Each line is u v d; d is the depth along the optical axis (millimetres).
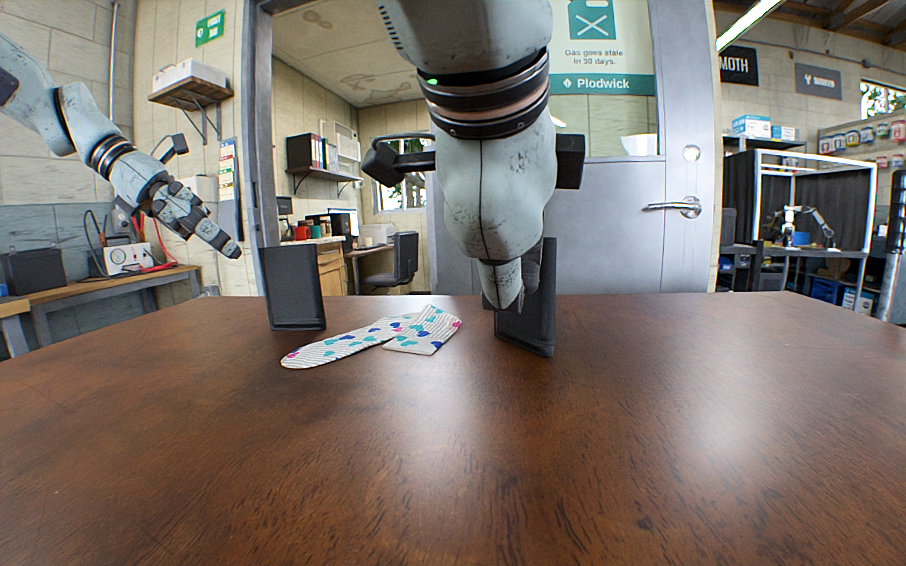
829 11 2430
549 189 168
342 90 3091
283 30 1858
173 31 1066
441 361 345
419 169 187
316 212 2982
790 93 2833
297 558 120
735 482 146
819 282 2819
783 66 2774
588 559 120
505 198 144
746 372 265
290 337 426
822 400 199
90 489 130
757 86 2898
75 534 99
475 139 137
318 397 270
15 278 651
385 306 583
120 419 206
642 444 193
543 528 140
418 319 462
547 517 146
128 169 276
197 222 330
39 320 624
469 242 165
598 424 221
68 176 925
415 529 142
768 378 248
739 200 2055
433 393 278
